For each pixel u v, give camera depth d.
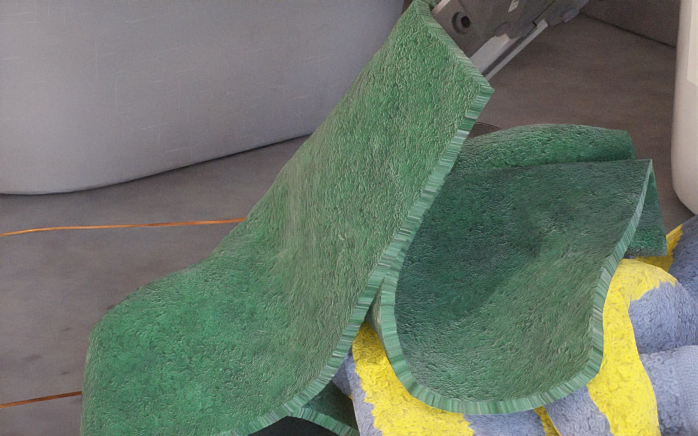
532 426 0.445
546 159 0.522
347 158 0.453
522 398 0.423
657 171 0.686
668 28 0.843
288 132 0.719
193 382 0.474
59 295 0.583
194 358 0.479
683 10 0.618
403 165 0.431
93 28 0.631
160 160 0.683
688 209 0.648
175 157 0.687
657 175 0.682
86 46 0.633
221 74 0.680
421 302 0.473
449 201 0.504
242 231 0.520
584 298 0.431
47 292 0.585
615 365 0.416
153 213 0.651
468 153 0.530
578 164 0.498
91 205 0.659
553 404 0.433
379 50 0.453
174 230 0.635
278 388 0.463
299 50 0.699
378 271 0.434
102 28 0.633
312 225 0.471
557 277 0.452
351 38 0.714
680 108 0.630
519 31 0.418
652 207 0.497
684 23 0.617
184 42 0.660
